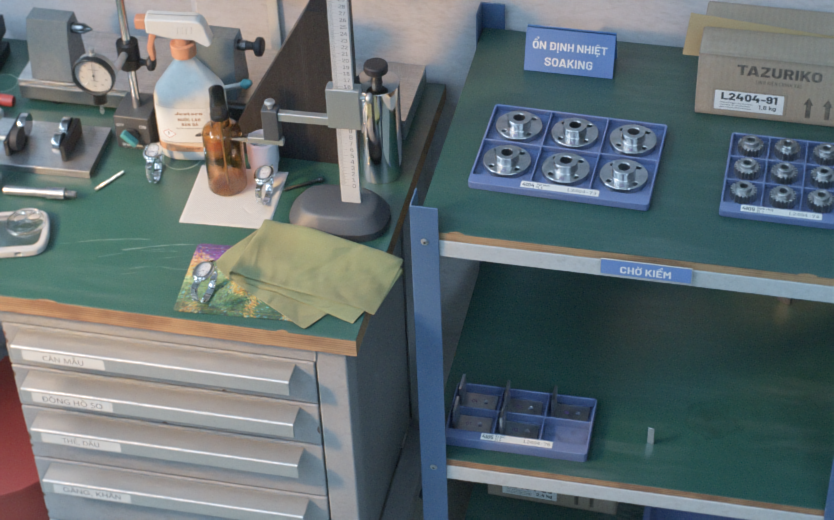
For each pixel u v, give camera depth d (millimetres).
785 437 2554
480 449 2543
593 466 2517
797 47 2386
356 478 2483
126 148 2579
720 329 2719
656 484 2491
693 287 2789
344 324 2303
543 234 2261
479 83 2501
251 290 2348
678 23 2555
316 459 2472
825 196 2278
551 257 2259
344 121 2337
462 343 2703
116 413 2490
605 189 2321
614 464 2520
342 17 2241
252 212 2469
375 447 2806
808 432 2561
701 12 2536
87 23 2754
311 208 2423
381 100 2422
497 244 2263
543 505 2999
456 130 2422
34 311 2358
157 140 2589
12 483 2769
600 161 2364
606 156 2365
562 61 2508
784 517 2477
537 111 2438
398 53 2679
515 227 2272
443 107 2727
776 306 2755
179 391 2434
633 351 2686
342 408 2395
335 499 2515
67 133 2544
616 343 2699
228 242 2424
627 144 2377
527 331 2720
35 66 2628
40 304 2348
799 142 2383
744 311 2748
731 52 2379
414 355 2971
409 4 2620
